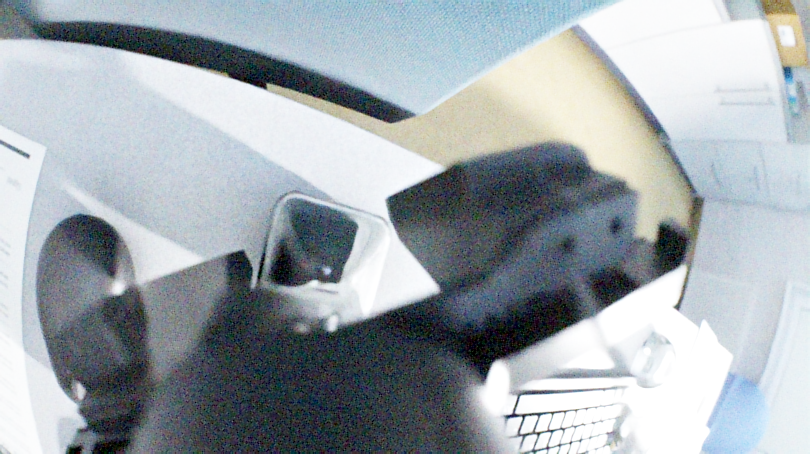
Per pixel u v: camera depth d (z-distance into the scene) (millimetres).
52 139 75
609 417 300
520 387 54
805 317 1015
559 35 1074
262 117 133
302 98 756
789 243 1145
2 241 61
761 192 1253
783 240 1191
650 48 905
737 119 922
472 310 50
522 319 59
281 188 145
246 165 135
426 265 103
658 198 1606
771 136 824
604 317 53
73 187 90
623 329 58
